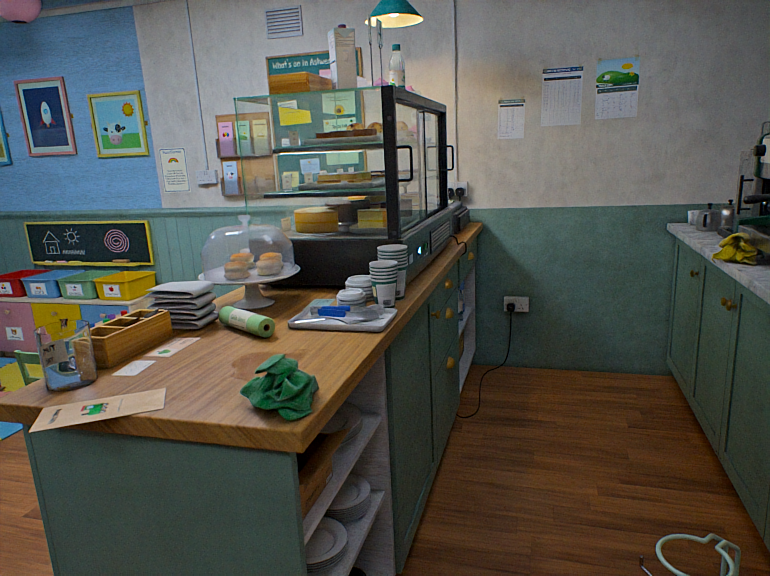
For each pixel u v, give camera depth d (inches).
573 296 130.79
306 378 38.21
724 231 99.53
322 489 48.01
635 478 90.89
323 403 39.37
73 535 44.73
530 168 126.45
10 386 141.53
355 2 128.03
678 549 74.93
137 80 147.83
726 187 116.95
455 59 125.16
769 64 109.94
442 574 72.33
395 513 65.18
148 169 153.52
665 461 95.30
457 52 124.70
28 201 167.30
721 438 86.74
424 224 80.30
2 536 84.52
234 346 52.35
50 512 44.80
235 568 40.90
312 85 68.66
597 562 73.21
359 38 129.72
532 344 136.24
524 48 120.85
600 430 106.42
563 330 133.36
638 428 106.54
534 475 92.92
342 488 61.54
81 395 42.89
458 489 90.07
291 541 38.87
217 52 139.94
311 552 52.64
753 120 112.85
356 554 54.39
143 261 160.43
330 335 54.17
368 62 130.49
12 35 154.77
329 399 40.13
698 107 114.83
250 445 36.83
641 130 118.60
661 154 118.69
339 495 60.31
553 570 72.16
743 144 114.29
